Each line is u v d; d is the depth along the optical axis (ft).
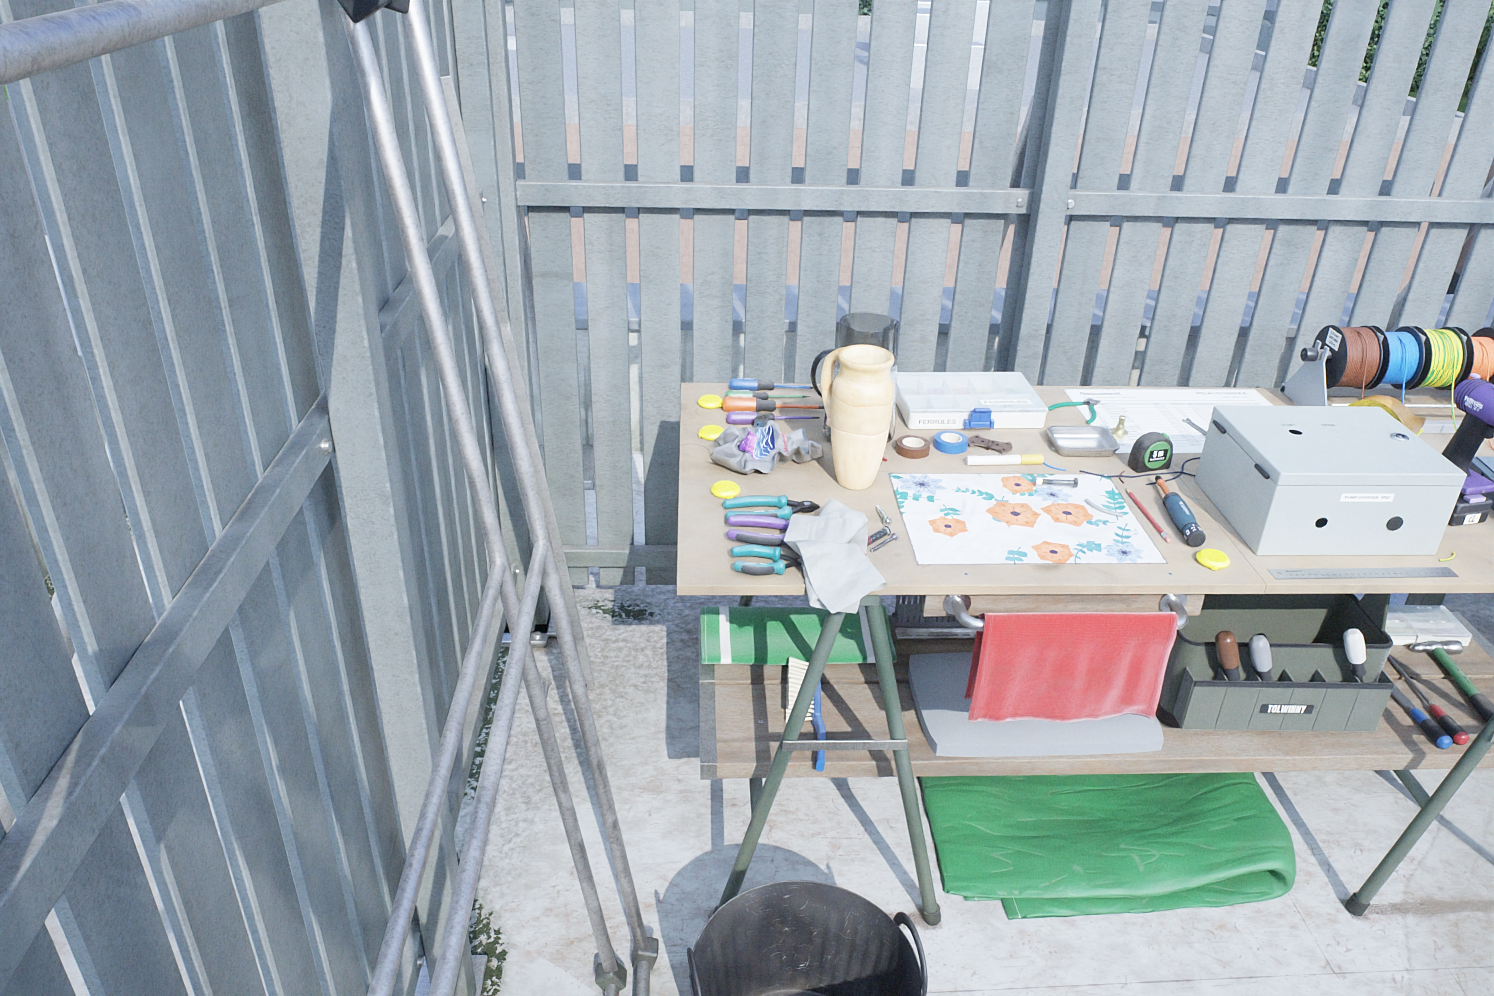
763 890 6.024
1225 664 6.485
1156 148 7.744
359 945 5.082
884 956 5.932
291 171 3.785
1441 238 8.161
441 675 6.654
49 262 2.559
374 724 5.237
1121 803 7.644
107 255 2.817
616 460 8.780
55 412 2.587
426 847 3.415
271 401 3.936
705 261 8.008
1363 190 7.956
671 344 8.315
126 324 2.915
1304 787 7.920
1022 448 6.720
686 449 6.582
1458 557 5.740
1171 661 6.757
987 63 7.415
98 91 2.850
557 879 7.014
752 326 8.272
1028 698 5.520
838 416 5.962
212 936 3.448
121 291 2.888
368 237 5.116
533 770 7.864
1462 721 7.004
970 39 7.335
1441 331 7.030
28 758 2.482
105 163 2.804
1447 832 7.567
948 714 6.755
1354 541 5.679
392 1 3.809
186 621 3.080
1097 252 8.102
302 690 4.336
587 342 11.607
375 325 4.203
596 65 7.314
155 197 3.070
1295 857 7.337
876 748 6.023
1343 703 6.609
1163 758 6.637
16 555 2.437
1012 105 7.558
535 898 6.879
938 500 6.116
